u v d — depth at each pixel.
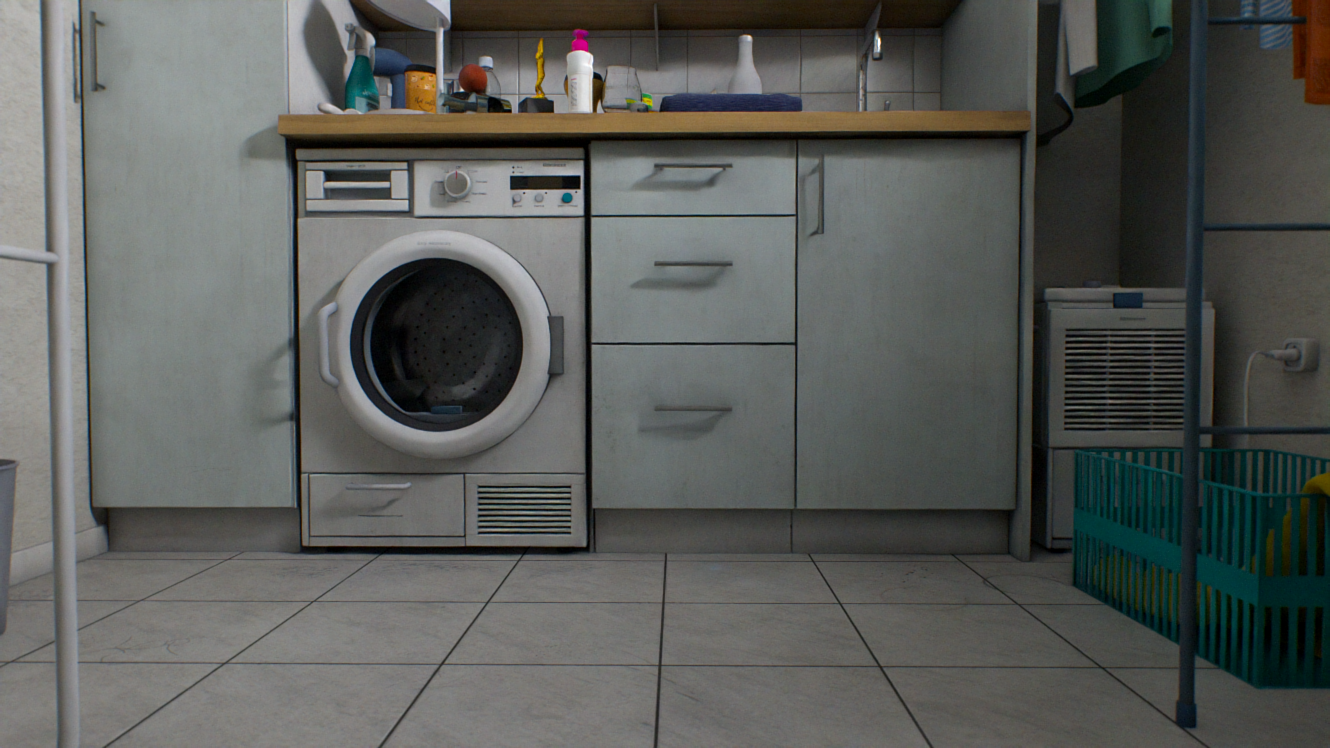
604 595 1.570
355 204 1.840
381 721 1.041
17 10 1.660
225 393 1.846
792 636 1.346
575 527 1.861
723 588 1.615
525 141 1.855
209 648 1.294
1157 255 2.192
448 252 1.799
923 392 1.823
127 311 1.844
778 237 1.817
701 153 1.814
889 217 1.812
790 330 1.823
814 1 2.182
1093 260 2.383
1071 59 1.761
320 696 1.116
